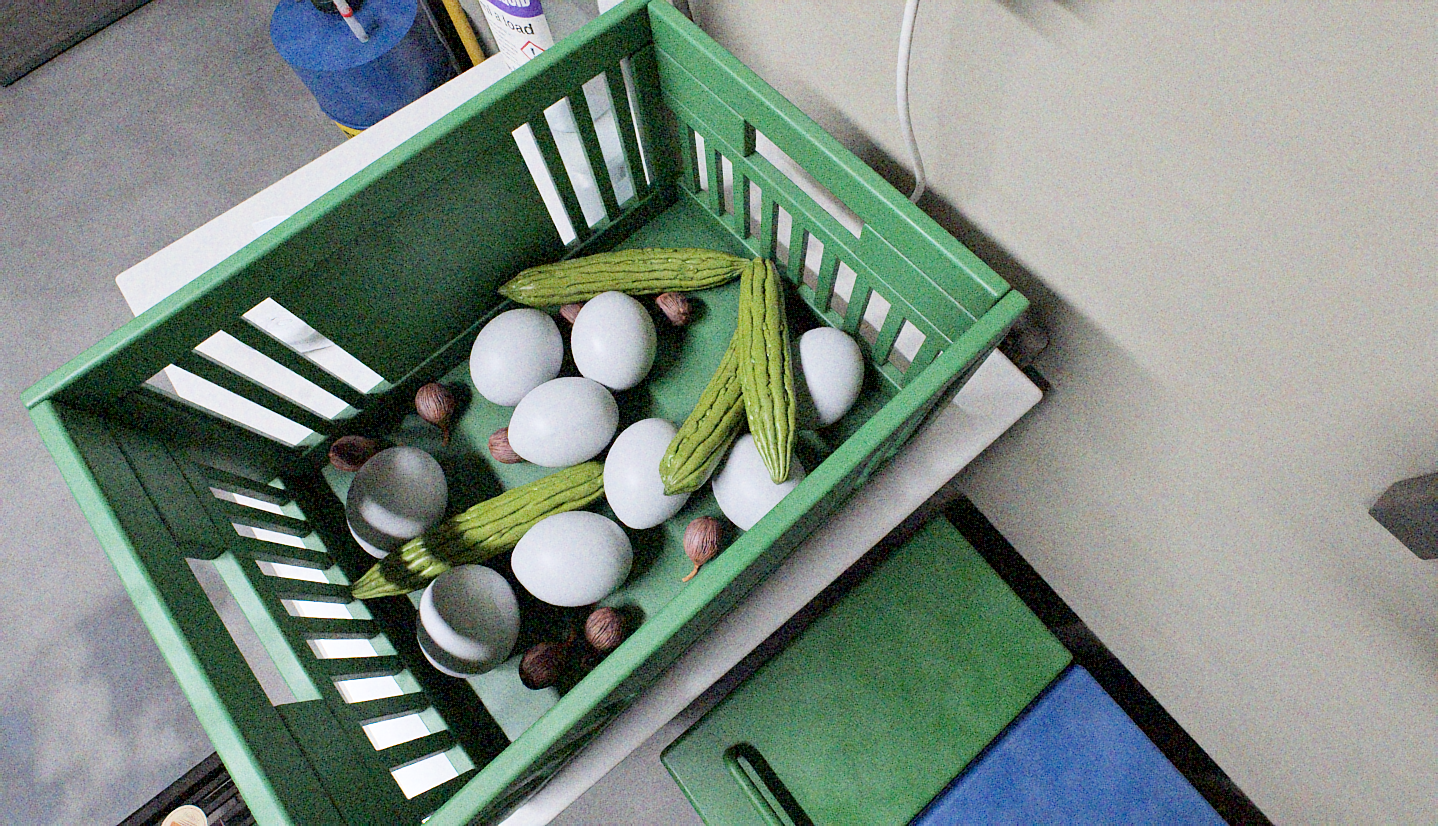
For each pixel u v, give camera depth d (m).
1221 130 0.322
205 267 0.560
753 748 0.671
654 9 0.380
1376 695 0.479
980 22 0.394
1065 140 0.399
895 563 0.731
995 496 0.798
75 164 1.659
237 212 0.578
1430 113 0.254
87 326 1.504
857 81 0.521
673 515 0.446
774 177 0.414
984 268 0.319
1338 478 0.391
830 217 0.403
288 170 1.642
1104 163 0.387
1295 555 0.458
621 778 1.183
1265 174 0.318
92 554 1.329
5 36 1.670
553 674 0.417
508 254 0.463
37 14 1.688
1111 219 0.408
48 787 1.188
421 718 0.404
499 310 0.499
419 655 0.439
